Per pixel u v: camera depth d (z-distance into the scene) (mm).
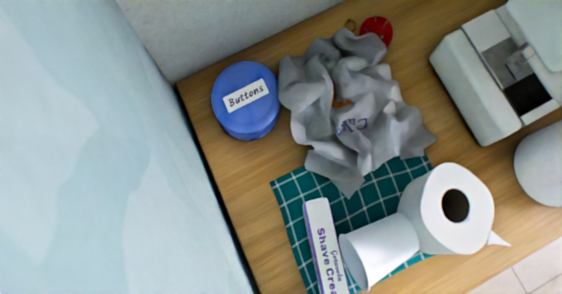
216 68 613
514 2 429
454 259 537
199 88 604
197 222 333
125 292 134
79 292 106
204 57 590
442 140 582
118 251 143
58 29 183
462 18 637
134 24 451
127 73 304
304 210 518
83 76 190
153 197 224
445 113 593
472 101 543
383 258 470
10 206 92
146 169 235
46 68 149
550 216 553
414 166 571
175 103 572
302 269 533
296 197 559
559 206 547
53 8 189
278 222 550
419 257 537
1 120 104
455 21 635
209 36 548
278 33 630
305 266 534
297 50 621
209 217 419
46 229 103
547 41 409
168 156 329
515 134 585
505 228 548
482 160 574
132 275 146
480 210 457
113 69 261
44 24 167
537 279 1233
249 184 565
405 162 573
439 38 627
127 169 197
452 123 589
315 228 512
